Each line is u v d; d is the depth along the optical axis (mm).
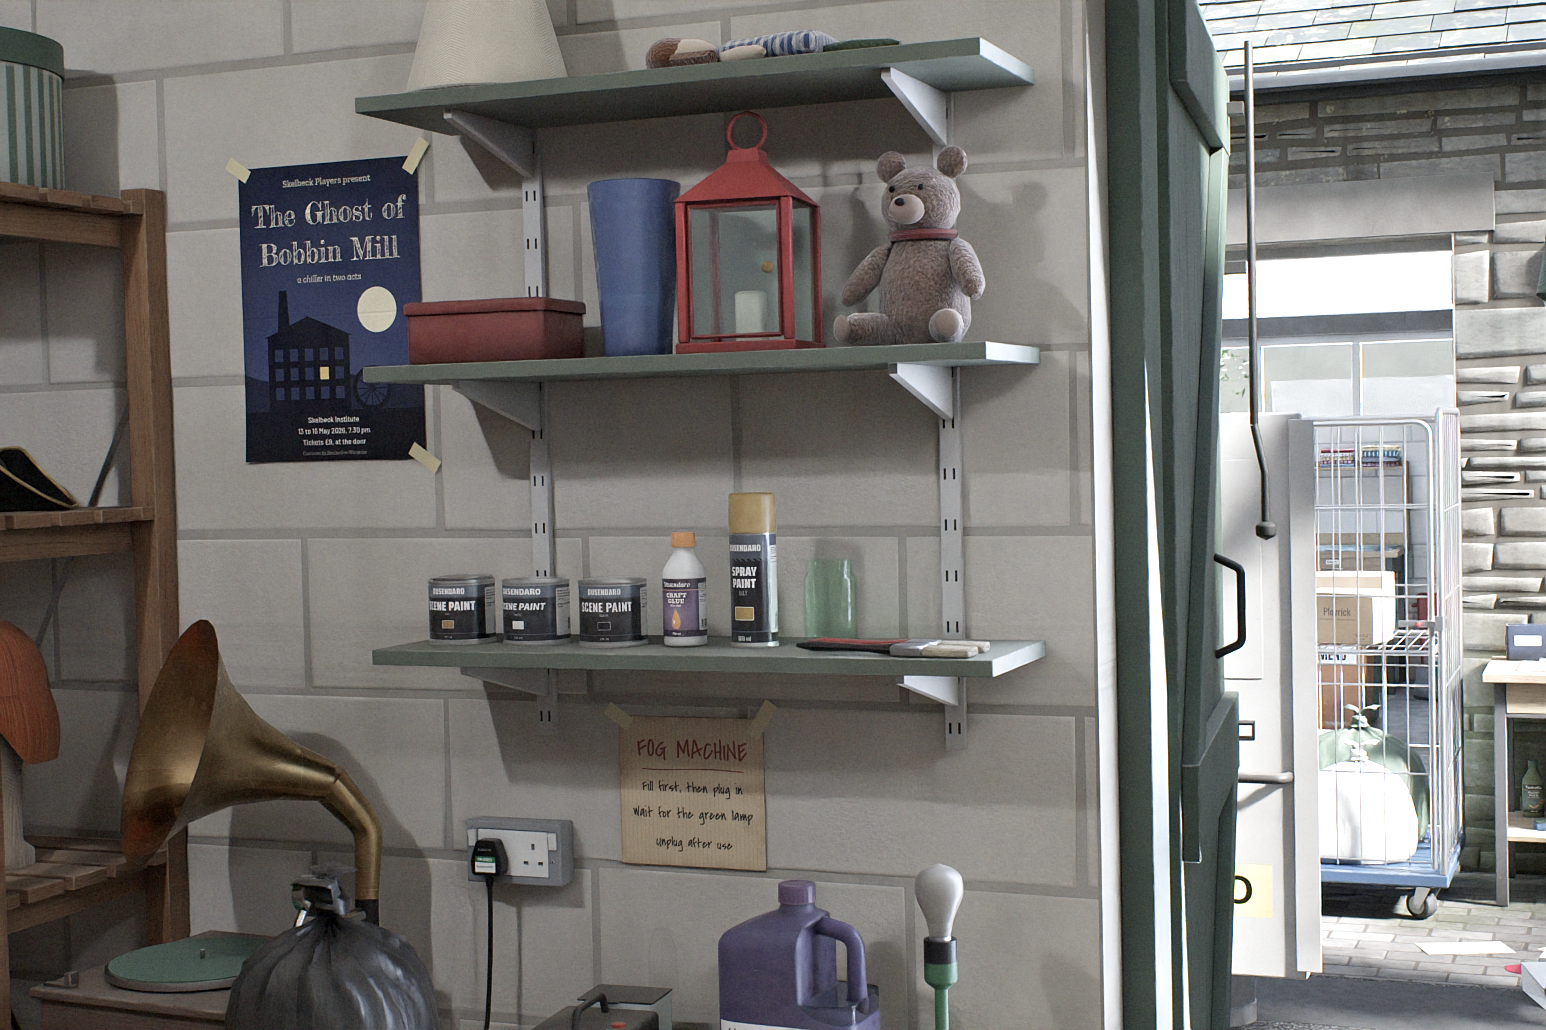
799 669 2496
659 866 2859
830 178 2724
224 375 3087
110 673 3186
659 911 2860
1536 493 7889
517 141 2824
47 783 3240
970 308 2559
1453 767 7574
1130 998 2724
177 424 3122
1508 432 7917
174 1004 2654
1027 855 2664
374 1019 2440
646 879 2865
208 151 3079
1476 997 6277
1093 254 2615
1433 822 7168
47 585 3223
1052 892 2656
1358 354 14158
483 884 2961
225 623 3105
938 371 2606
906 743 2718
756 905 2806
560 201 2871
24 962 3273
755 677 2793
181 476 3123
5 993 2792
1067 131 2606
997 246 2644
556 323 2703
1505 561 7933
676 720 2832
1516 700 7398
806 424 2750
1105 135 2680
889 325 2549
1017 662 2504
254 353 3061
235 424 3083
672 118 2803
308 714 3056
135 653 3168
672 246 2666
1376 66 7920
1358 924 7246
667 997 2764
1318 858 4336
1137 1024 2722
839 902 2762
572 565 2886
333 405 3015
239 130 3058
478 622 2756
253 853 3104
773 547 2628
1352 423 7210
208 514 3108
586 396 2867
